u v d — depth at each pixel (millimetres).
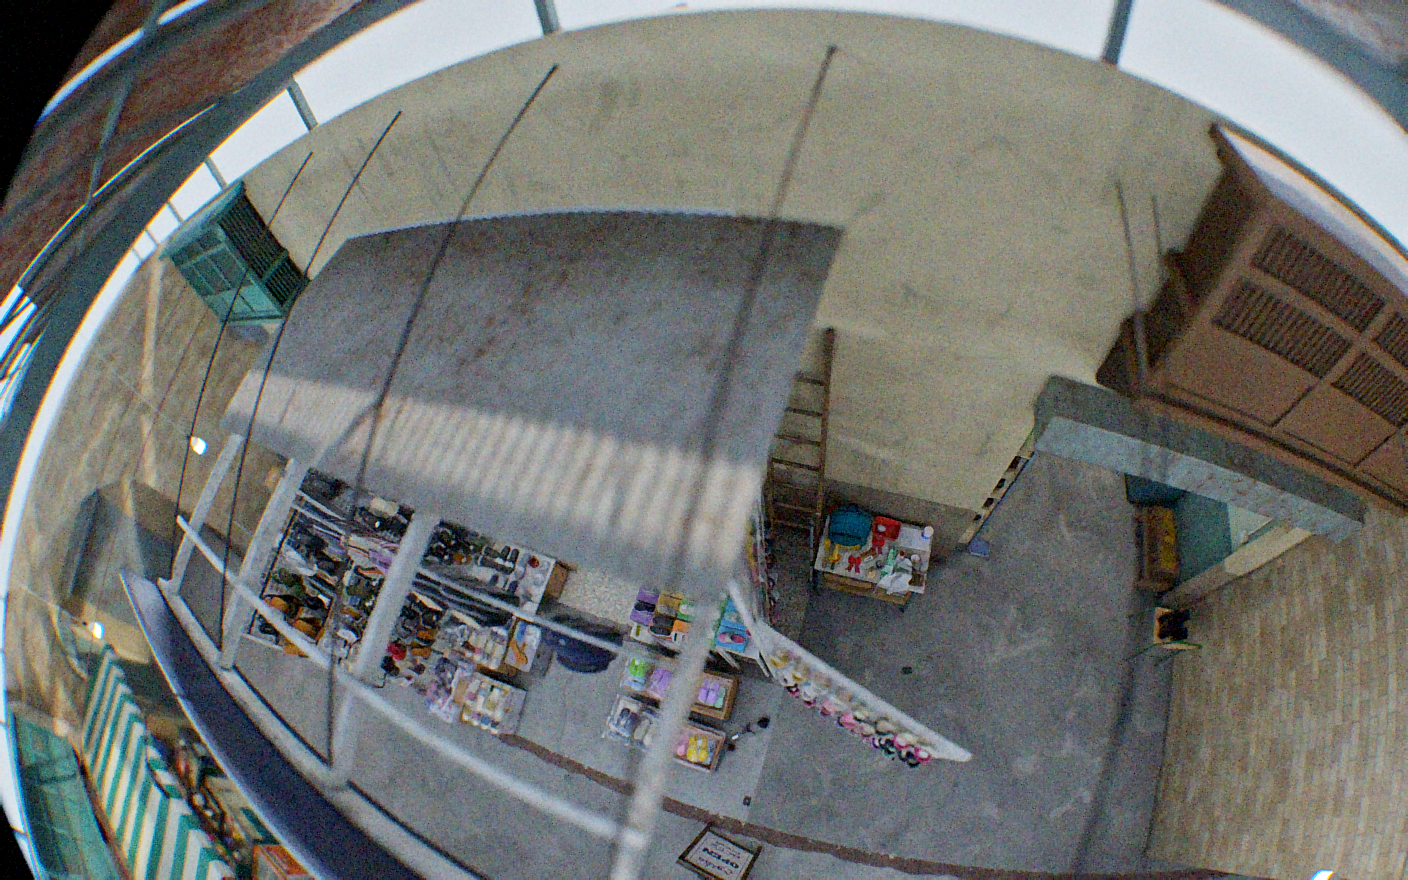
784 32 1240
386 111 1589
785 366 1648
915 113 1414
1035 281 1891
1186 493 4403
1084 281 1792
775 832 3822
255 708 1240
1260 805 2199
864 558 4056
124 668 3309
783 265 1875
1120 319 1878
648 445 1540
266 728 1185
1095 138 1244
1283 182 798
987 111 1319
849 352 2655
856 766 4041
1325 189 860
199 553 5321
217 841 2411
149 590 1315
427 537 1576
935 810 3815
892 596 4444
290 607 2387
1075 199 1489
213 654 1343
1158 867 3238
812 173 1759
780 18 1193
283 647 2383
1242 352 1315
